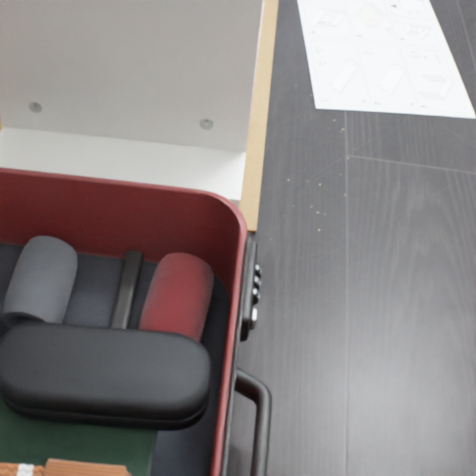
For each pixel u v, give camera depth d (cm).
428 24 104.6
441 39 102.4
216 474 48.1
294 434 62.3
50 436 52.8
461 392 65.9
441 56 99.5
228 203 63.7
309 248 75.7
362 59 97.2
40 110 78.6
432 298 72.7
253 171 81.4
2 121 80.3
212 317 68.4
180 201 65.2
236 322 56.1
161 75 73.8
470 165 85.7
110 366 51.3
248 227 76.2
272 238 76.1
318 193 80.7
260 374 65.9
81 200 66.3
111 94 76.2
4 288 68.5
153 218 67.3
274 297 71.4
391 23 103.7
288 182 81.4
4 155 78.2
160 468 58.4
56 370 50.7
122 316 66.3
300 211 78.8
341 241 76.6
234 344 54.9
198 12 67.7
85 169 77.6
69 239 70.7
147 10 67.9
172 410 50.0
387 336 69.4
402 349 68.6
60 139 80.3
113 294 69.1
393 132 88.2
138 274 69.7
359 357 67.7
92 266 71.0
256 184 80.2
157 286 64.4
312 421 63.2
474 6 110.0
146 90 75.4
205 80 73.8
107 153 79.4
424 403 65.0
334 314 70.7
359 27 102.2
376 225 78.4
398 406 64.7
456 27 105.2
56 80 75.3
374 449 61.8
